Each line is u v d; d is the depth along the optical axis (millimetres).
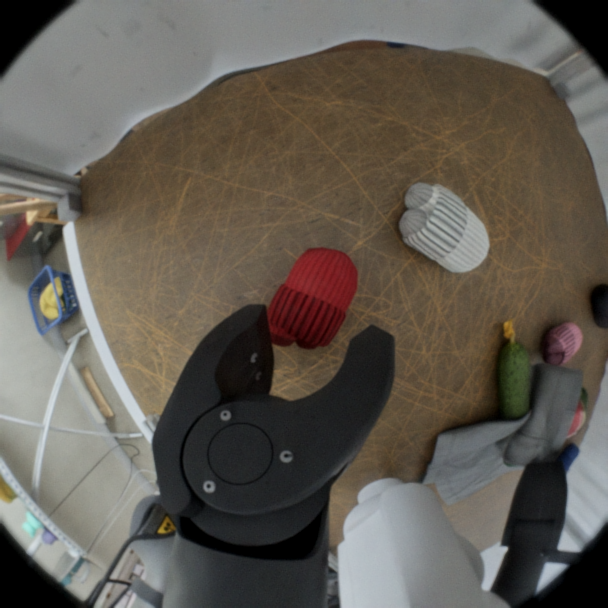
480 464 253
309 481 56
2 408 408
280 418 75
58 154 139
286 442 68
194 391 83
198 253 211
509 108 176
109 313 220
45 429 530
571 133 170
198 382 87
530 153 187
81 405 979
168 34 90
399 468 251
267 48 153
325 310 169
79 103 103
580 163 179
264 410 78
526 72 156
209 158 197
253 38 134
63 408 829
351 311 219
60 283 876
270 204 204
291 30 133
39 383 722
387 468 250
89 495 669
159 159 195
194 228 207
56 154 137
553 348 193
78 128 126
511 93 170
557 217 199
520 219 202
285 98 187
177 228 207
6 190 89
